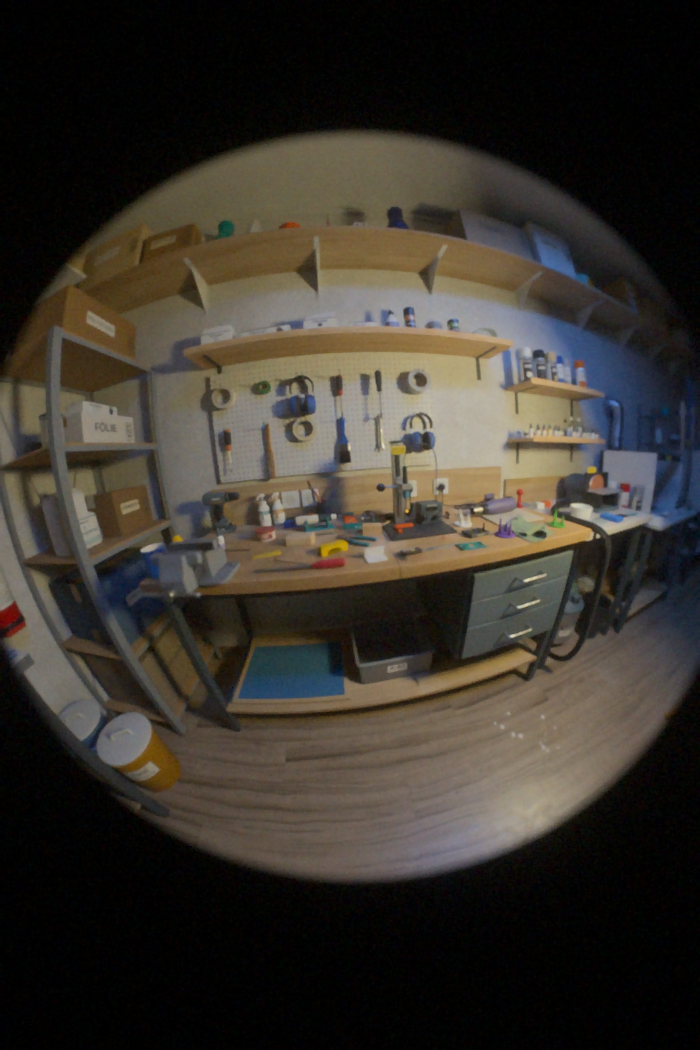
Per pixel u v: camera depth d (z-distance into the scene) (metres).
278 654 1.108
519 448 1.246
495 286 1.003
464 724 0.814
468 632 0.757
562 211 0.585
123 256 0.546
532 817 0.359
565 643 1.111
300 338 0.847
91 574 0.552
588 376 1.187
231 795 0.529
